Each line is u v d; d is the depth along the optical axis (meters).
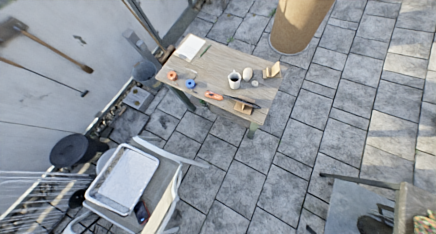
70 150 1.357
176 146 1.605
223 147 1.570
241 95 0.975
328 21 2.092
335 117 1.614
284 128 1.606
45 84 1.241
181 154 1.571
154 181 1.121
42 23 1.117
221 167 1.501
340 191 1.158
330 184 1.396
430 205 0.699
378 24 2.011
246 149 1.550
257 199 1.385
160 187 1.153
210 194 1.422
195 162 1.283
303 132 1.577
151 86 1.756
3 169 1.270
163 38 2.052
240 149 1.553
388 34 1.946
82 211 1.447
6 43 1.037
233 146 1.568
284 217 1.327
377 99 1.659
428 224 0.674
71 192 1.512
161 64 2.011
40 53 1.159
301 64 1.879
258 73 1.027
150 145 1.020
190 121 1.698
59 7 1.154
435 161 1.427
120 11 1.483
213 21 2.237
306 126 1.598
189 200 1.416
